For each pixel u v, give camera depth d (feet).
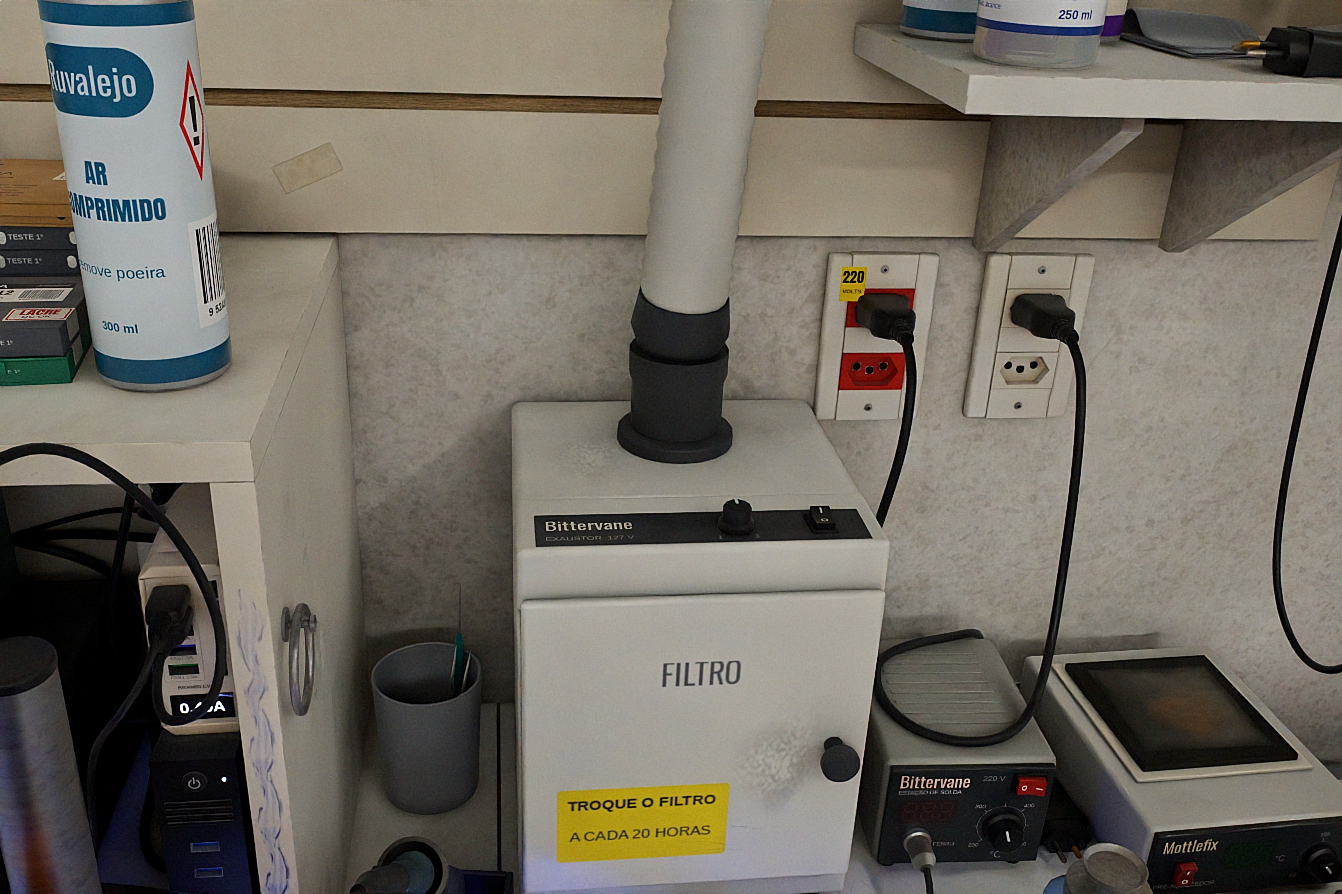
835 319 2.753
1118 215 2.700
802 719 2.292
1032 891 2.602
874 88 2.517
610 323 2.725
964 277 2.782
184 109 1.653
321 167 2.448
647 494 2.309
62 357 1.769
